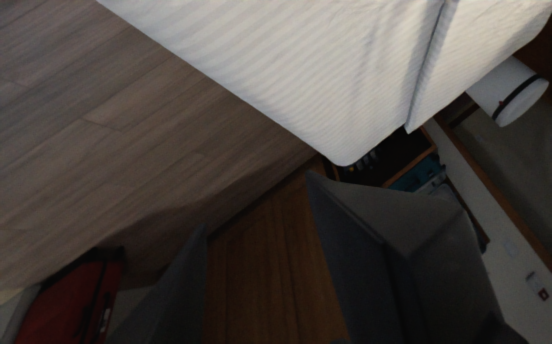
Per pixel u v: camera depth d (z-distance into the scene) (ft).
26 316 3.794
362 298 0.193
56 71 2.440
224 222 6.080
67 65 2.457
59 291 3.857
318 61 1.294
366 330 0.190
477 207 5.636
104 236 4.209
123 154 3.415
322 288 4.458
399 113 2.277
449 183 6.083
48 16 2.166
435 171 5.047
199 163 4.318
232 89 1.157
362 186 0.245
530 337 4.265
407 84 2.004
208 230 5.914
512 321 4.443
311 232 5.107
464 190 5.927
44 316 3.670
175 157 3.943
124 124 3.152
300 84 1.313
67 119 2.765
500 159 9.714
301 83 1.313
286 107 1.368
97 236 4.123
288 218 5.457
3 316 3.803
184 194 4.626
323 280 4.527
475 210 5.615
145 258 5.258
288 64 1.184
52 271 4.081
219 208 5.564
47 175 3.039
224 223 6.090
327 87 1.468
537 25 2.319
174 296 0.180
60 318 3.568
